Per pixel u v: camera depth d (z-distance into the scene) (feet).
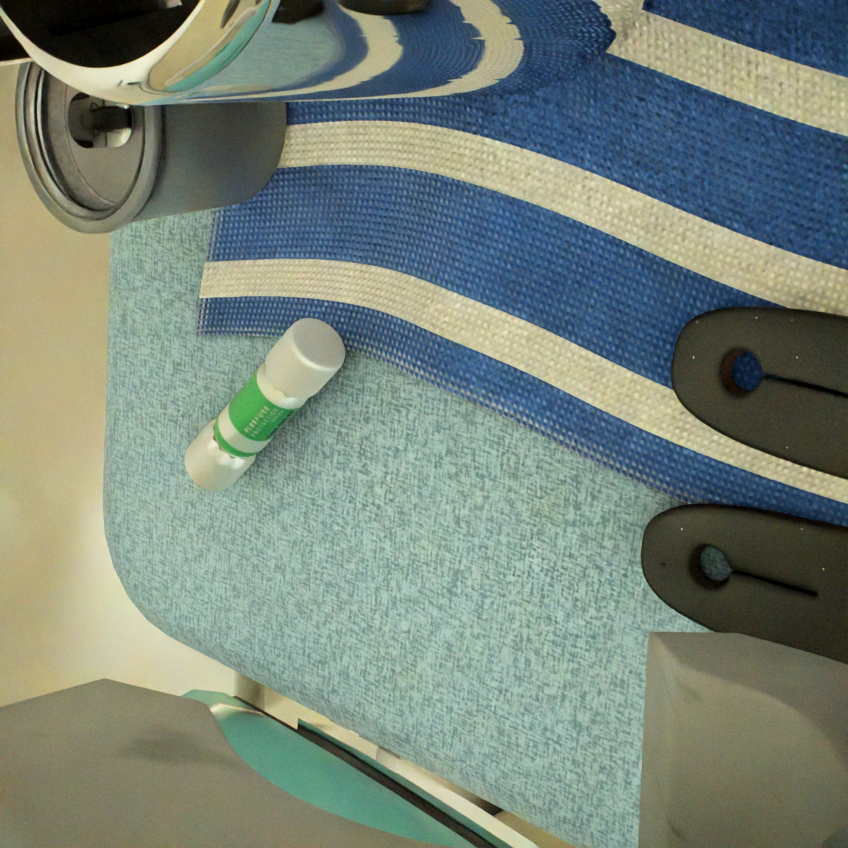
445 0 0.752
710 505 0.916
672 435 0.936
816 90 0.840
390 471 1.097
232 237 1.146
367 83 0.792
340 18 0.711
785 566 0.886
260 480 1.186
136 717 0.535
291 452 1.158
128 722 0.529
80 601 1.696
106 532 1.334
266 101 0.785
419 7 0.743
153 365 1.243
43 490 1.615
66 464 1.630
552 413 0.990
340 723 1.190
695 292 0.910
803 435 0.849
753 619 0.906
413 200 1.032
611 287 0.946
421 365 1.043
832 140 0.839
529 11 0.806
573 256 0.960
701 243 0.902
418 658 1.112
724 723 0.553
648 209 0.921
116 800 0.447
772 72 0.855
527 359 0.994
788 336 0.850
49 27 0.850
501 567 1.047
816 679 0.554
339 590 1.152
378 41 0.747
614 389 0.956
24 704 0.577
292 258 1.115
